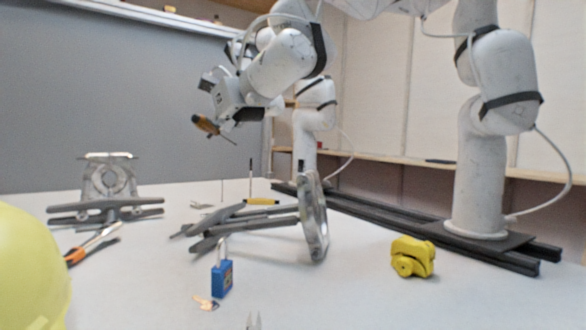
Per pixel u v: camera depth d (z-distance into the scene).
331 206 1.002
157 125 1.325
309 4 2.617
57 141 1.138
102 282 0.497
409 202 2.043
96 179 0.950
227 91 0.552
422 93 1.936
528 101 0.561
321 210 0.693
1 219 0.321
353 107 2.438
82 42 1.148
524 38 0.557
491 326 0.414
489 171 0.648
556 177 1.191
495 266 0.607
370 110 2.294
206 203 1.032
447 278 0.549
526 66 0.556
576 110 1.336
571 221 1.363
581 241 1.339
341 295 0.479
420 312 0.441
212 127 0.695
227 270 0.471
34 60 1.078
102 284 0.491
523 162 1.503
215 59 1.436
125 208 0.946
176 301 0.449
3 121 1.050
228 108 0.559
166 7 1.647
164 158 1.356
